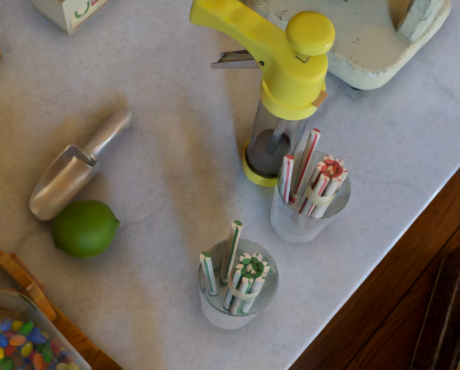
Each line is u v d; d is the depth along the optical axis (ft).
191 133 2.629
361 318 5.439
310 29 1.814
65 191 2.452
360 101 2.780
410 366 5.265
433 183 2.654
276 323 2.348
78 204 2.261
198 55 2.788
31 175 2.482
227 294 2.141
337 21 2.736
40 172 2.491
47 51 2.718
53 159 2.519
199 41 2.819
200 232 2.460
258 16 1.981
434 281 5.614
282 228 2.502
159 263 2.394
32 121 2.576
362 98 2.787
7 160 2.496
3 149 2.514
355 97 2.785
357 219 2.551
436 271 5.684
